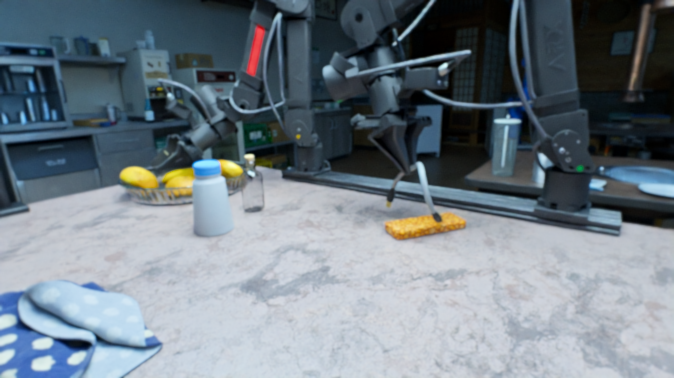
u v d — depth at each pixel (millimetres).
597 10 6581
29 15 2776
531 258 443
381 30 566
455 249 473
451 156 5742
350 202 683
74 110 3098
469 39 6303
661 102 6353
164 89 746
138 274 430
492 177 1451
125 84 3261
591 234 508
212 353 296
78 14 3027
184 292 388
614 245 472
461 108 6658
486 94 6869
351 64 553
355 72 551
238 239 525
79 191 2697
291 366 279
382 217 599
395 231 507
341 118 5493
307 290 385
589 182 517
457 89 6622
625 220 1457
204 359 289
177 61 3589
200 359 289
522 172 1520
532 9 476
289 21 745
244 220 602
